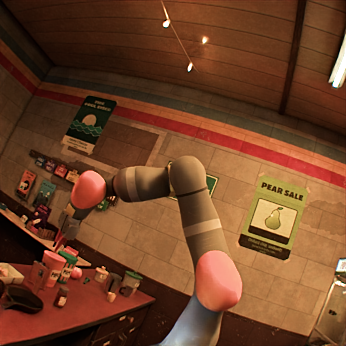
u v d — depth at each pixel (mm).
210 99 2447
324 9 1087
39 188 2499
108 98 2699
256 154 2198
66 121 2730
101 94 2739
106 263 2167
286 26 1350
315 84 1704
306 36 1344
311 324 1680
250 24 1471
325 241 1863
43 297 1006
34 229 2168
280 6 1227
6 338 554
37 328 721
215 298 794
